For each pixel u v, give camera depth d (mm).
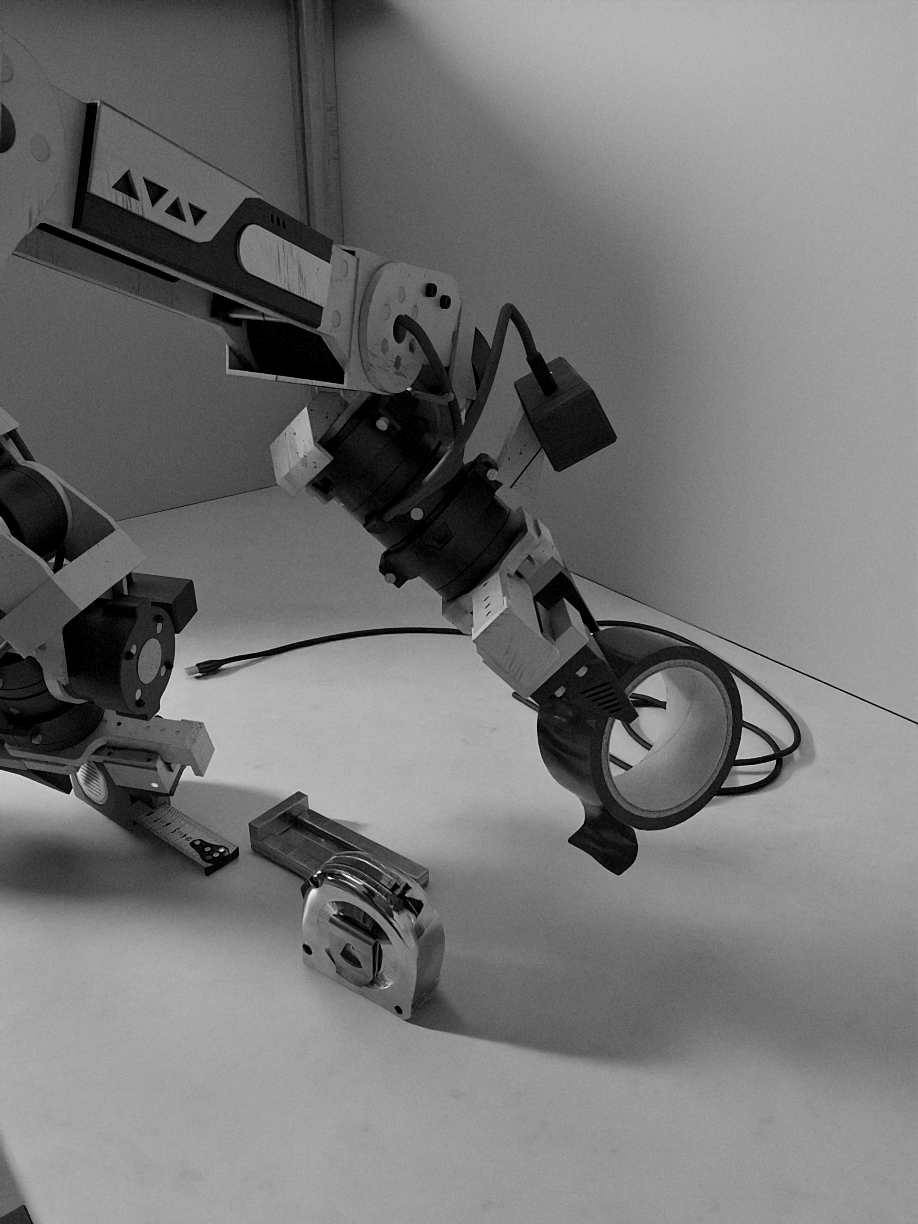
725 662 948
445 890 676
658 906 661
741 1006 586
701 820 742
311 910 586
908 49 724
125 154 290
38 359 1186
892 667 865
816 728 854
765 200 842
